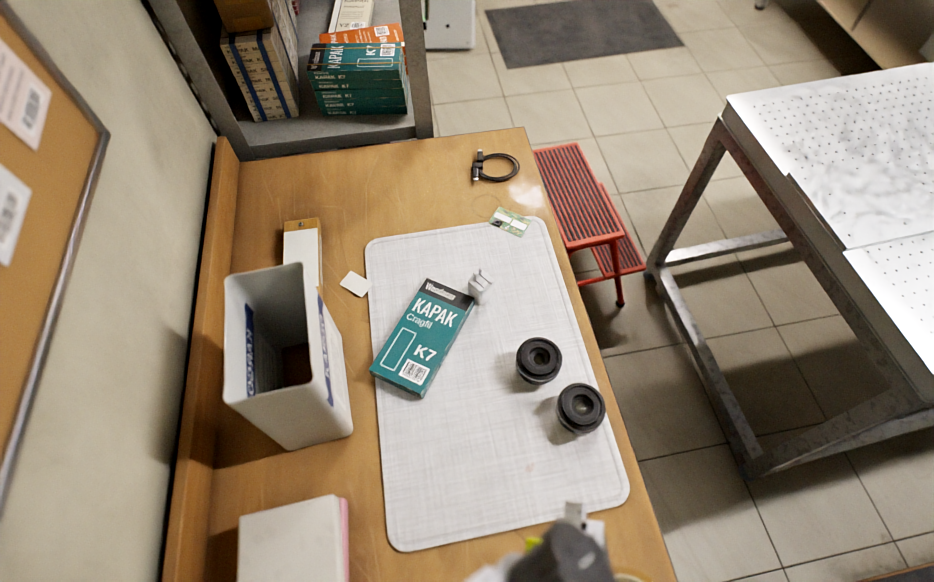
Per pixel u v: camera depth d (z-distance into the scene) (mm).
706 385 1665
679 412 1615
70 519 473
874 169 1095
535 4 2837
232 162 971
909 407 921
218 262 831
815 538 1428
